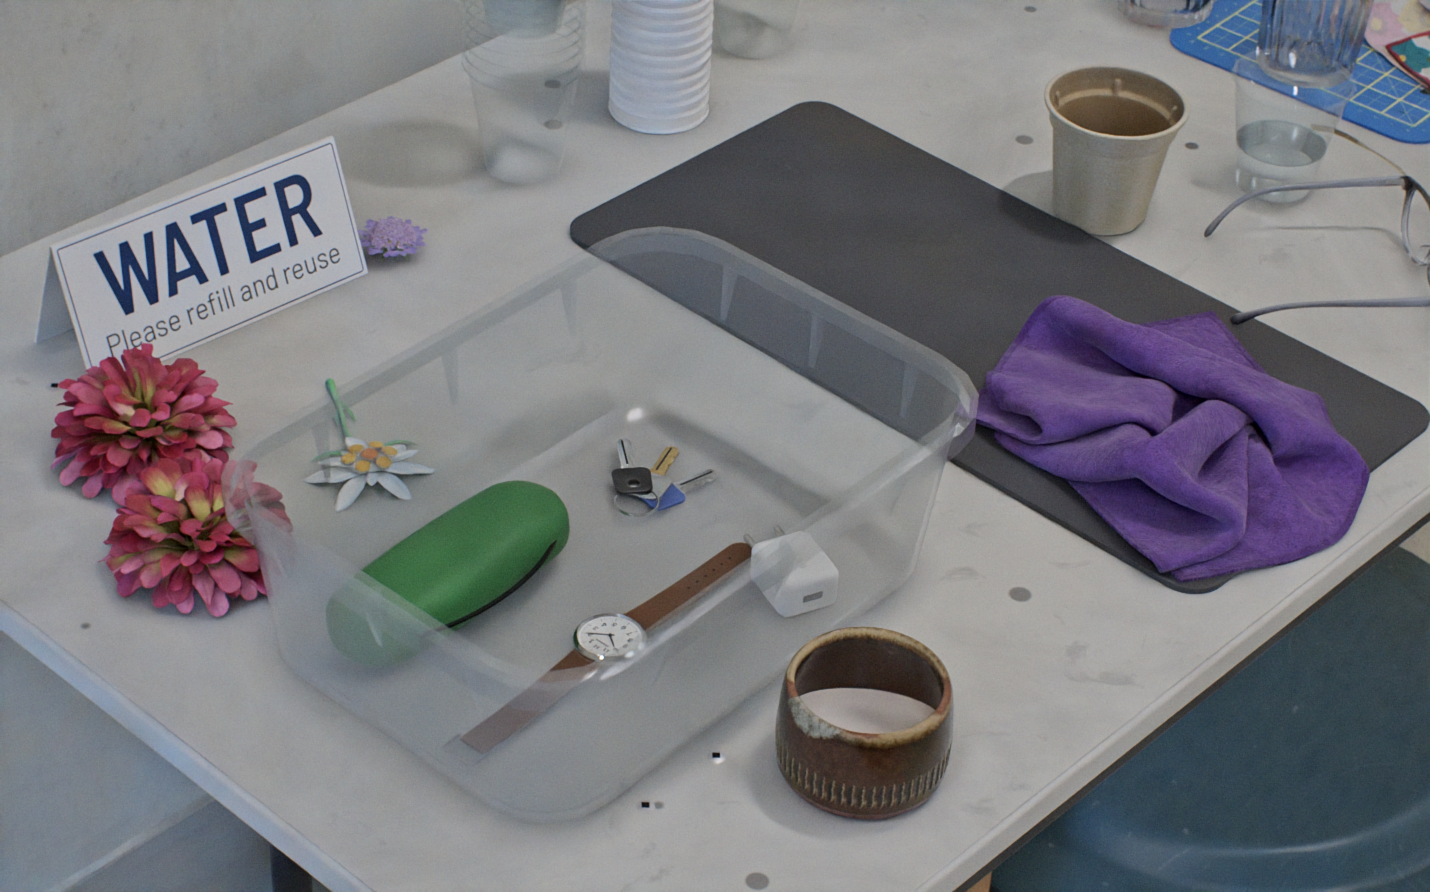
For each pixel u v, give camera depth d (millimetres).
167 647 1519
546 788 1449
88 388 1623
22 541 1581
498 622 1548
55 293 1701
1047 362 1743
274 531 1551
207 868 2304
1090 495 1648
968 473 1676
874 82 2033
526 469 1657
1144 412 1677
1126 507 1641
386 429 1680
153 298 1709
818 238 1861
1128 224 1887
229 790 1442
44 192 1860
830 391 1733
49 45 1809
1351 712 2511
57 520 1597
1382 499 1678
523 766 1461
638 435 1688
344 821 1423
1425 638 2602
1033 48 2084
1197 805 2412
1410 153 1992
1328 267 1872
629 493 1627
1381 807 2425
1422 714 2519
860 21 2103
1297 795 2428
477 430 1684
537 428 1689
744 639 1548
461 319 1773
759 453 1681
